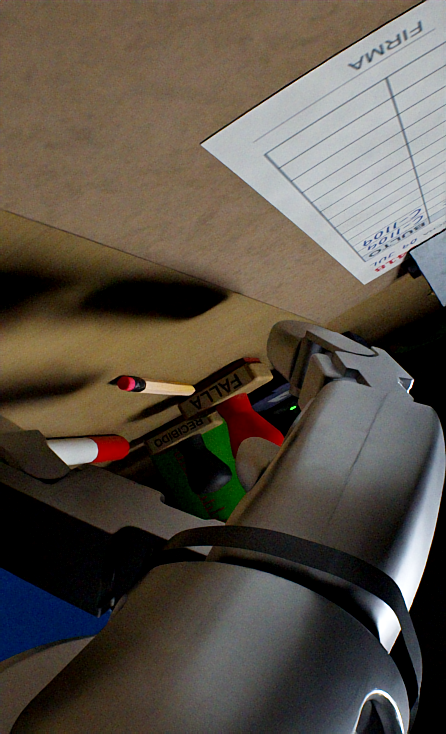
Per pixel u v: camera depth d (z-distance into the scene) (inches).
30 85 3.54
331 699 2.74
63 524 4.92
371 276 12.35
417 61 5.25
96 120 4.18
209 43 3.92
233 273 8.51
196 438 18.12
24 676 2.72
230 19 3.77
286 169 6.24
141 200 5.54
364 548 4.10
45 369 8.99
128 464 22.74
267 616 3.14
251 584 3.41
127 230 5.95
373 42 4.68
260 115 5.06
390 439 5.03
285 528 4.22
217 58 4.11
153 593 3.39
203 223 6.60
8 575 17.98
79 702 2.42
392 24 4.53
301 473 4.65
